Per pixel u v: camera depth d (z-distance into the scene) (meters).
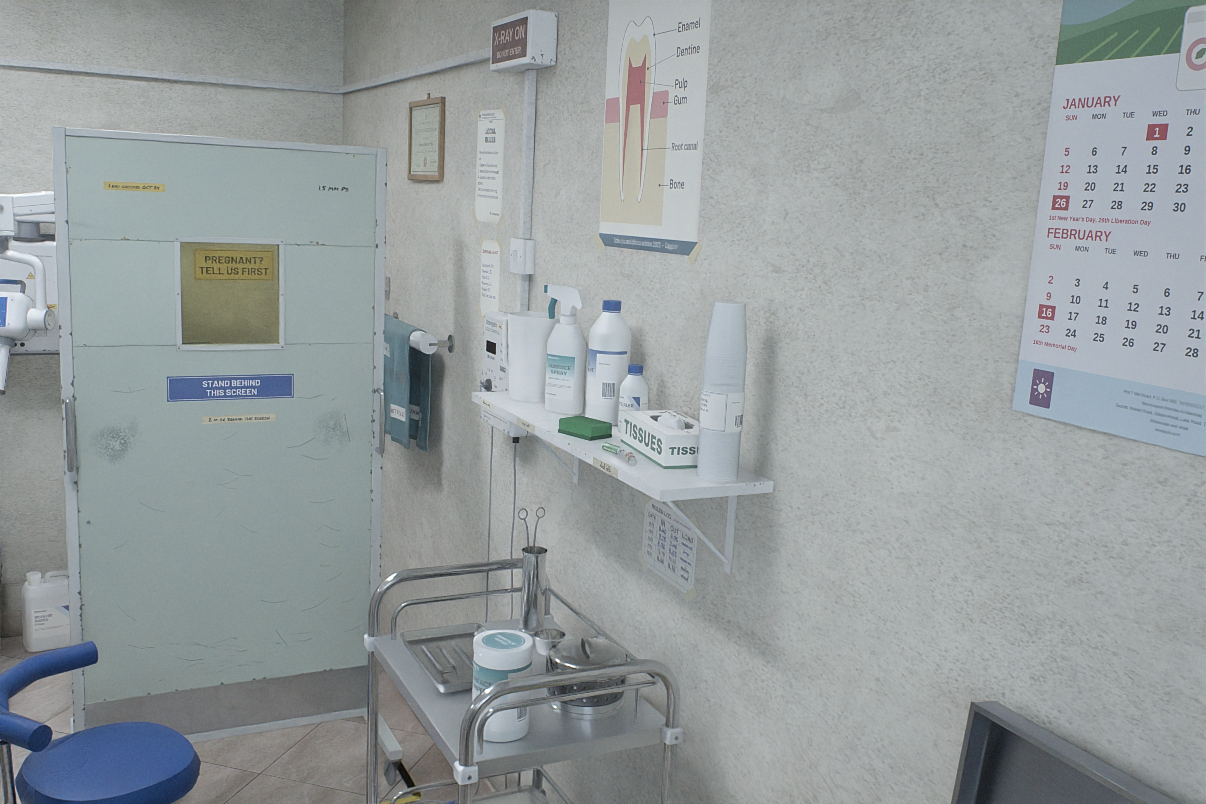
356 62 4.300
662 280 2.240
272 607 3.345
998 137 1.445
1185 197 1.209
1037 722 1.421
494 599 3.157
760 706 1.980
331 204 3.207
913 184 1.588
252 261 4.461
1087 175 1.321
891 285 1.637
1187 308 1.211
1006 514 1.455
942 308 1.545
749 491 1.898
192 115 4.272
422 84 3.579
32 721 2.228
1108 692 1.323
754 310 1.954
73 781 2.343
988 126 1.459
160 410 3.106
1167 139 1.226
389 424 3.690
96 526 3.088
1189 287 1.208
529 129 2.775
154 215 3.009
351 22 4.346
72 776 2.363
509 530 3.035
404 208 3.802
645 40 2.264
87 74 4.094
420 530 3.767
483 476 3.202
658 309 2.258
